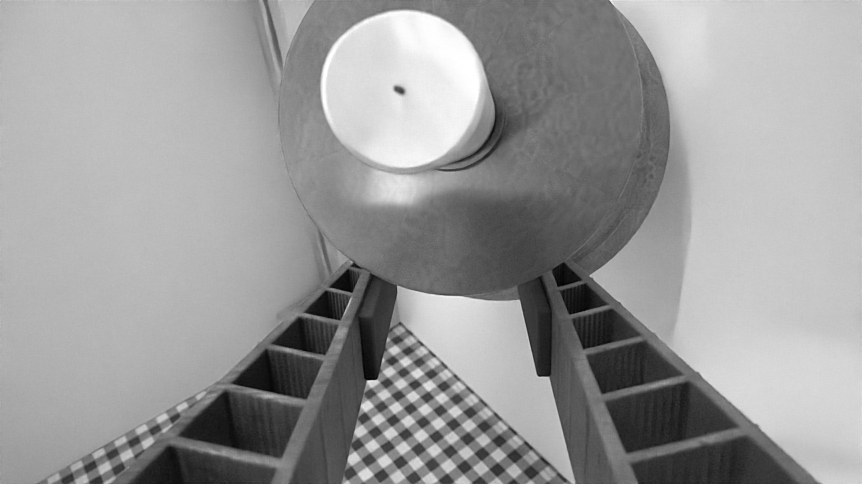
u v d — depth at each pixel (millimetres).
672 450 55
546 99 83
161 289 395
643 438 67
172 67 337
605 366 75
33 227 332
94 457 417
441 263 88
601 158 83
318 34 87
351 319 85
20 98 301
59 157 324
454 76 52
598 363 74
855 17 151
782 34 166
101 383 400
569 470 370
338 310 96
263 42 355
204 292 415
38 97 306
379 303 97
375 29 52
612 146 83
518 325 345
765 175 187
